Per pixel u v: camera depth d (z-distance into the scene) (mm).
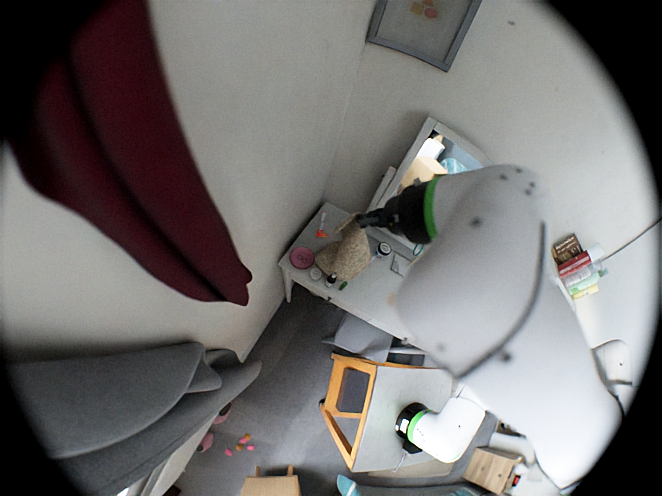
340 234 774
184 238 131
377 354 844
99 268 96
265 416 889
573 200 190
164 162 72
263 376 1033
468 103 268
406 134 448
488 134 295
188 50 64
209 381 267
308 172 529
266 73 162
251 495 355
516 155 275
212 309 400
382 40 228
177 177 88
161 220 103
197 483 423
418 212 199
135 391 93
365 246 461
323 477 680
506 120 230
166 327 244
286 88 216
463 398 308
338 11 127
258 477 519
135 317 165
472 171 134
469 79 214
